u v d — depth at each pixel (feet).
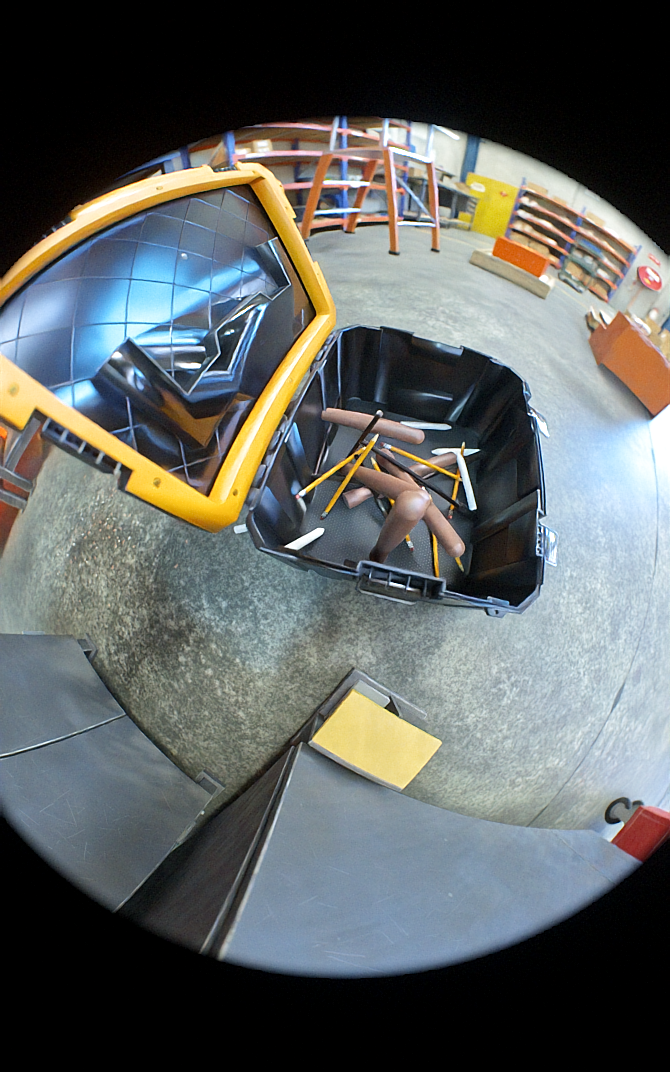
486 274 2.882
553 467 1.669
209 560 1.508
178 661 1.358
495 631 1.398
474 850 0.506
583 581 1.453
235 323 0.597
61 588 1.446
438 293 2.357
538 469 0.924
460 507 1.449
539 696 1.278
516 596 0.937
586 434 1.785
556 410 1.834
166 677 1.329
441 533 1.155
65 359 0.232
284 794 0.588
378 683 1.264
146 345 0.417
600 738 1.112
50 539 1.556
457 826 0.710
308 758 0.880
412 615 1.431
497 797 1.087
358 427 1.321
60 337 0.186
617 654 1.296
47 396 0.204
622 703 1.170
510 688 1.307
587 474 1.668
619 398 2.042
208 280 0.461
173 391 0.512
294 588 1.470
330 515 1.543
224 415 0.775
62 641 1.022
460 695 1.313
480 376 1.242
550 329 2.344
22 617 1.348
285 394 0.923
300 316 0.953
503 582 1.036
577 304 3.253
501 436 1.343
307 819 0.512
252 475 0.871
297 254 0.671
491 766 1.170
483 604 0.807
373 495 1.466
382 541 1.016
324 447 1.446
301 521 1.538
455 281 2.564
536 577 0.817
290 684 1.343
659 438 1.942
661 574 1.434
